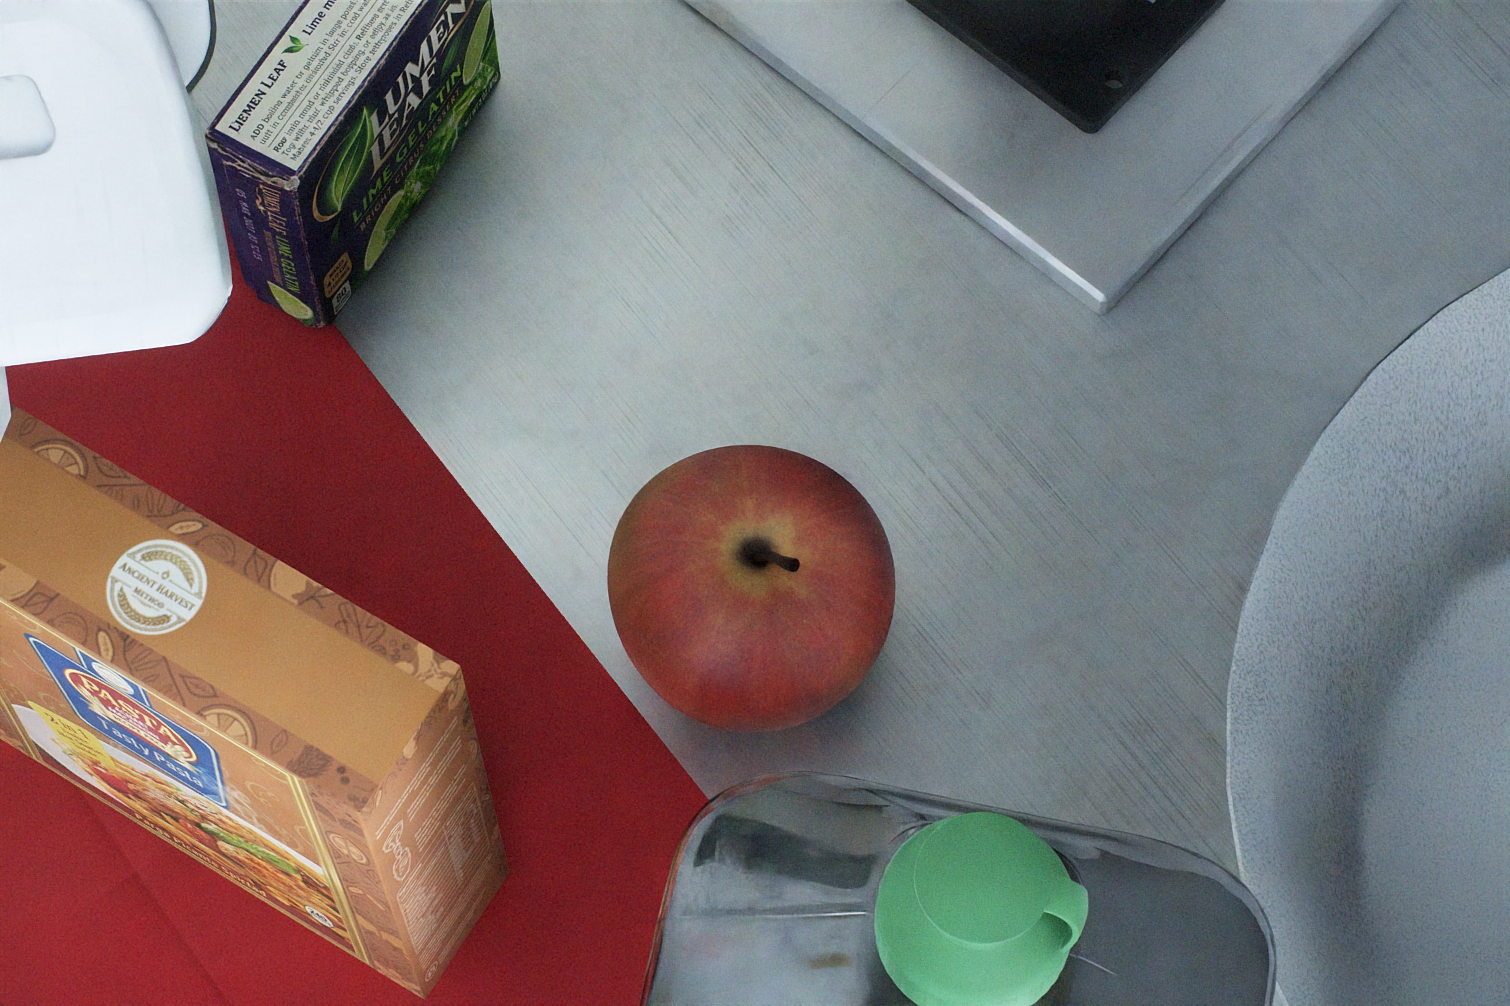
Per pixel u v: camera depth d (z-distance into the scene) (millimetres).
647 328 876
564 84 907
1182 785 823
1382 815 791
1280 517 743
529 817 822
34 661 740
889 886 544
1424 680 804
